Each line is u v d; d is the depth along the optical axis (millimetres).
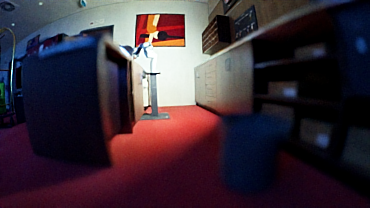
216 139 1062
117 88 1103
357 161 170
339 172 264
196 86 2925
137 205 399
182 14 2811
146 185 526
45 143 548
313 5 319
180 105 3110
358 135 200
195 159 765
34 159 470
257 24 1330
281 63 717
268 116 600
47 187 317
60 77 536
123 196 437
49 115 543
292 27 613
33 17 1351
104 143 625
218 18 1970
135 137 1129
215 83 1834
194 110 2437
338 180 251
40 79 502
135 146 944
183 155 820
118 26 2630
